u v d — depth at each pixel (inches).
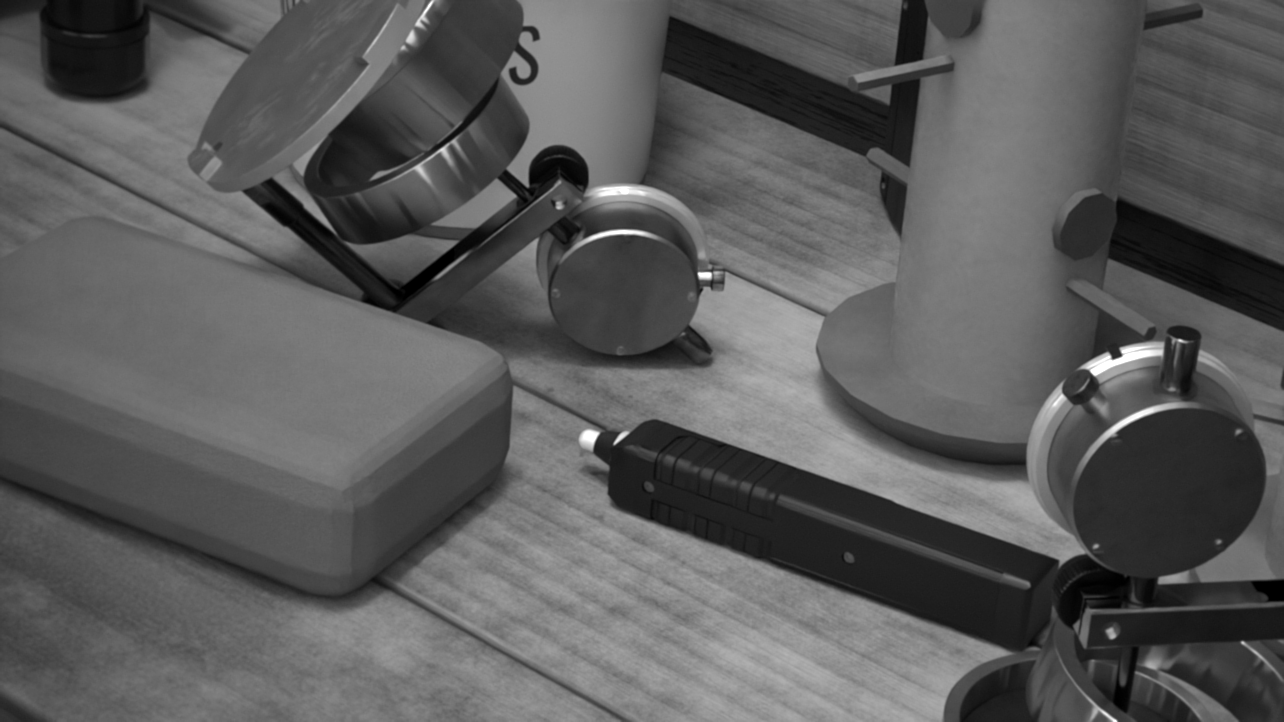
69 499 37.44
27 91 47.91
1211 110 46.29
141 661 35.13
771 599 37.45
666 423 38.91
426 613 36.50
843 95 54.55
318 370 37.28
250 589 36.59
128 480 36.76
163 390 36.59
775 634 36.80
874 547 37.23
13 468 37.59
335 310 38.63
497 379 38.03
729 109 49.77
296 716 34.50
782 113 55.46
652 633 36.58
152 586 36.46
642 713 35.17
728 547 38.37
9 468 37.63
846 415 41.51
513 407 40.87
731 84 56.02
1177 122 46.73
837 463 40.39
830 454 40.58
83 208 44.68
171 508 36.62
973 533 37.30
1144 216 51.34
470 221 44.70
